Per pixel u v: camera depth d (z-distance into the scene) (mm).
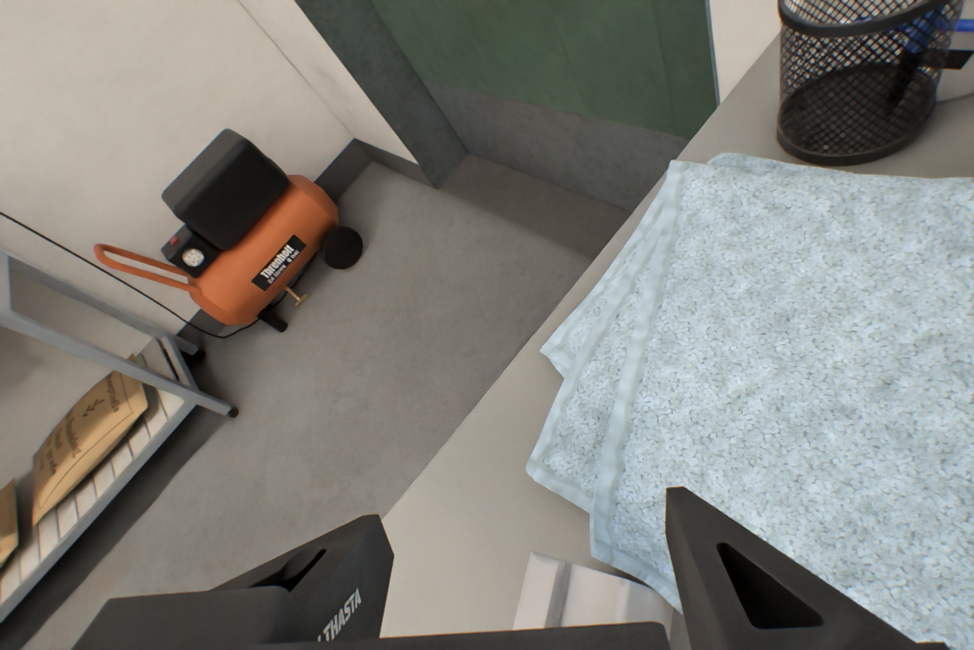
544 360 349
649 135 996
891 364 226
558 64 1010
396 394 1383
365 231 1823
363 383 1461
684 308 285
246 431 1597
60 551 1484
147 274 1416
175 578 1432
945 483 199
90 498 1500
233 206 1461
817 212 270
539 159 1412
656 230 326
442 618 296
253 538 1370
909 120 308
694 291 287
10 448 1678
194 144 1624
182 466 1661
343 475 1332
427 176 1696
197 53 1524
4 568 1526
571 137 1201
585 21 863
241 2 1523
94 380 1746
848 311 245
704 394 257
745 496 229
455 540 316
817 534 209
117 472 1501
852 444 218
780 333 255
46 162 1419
